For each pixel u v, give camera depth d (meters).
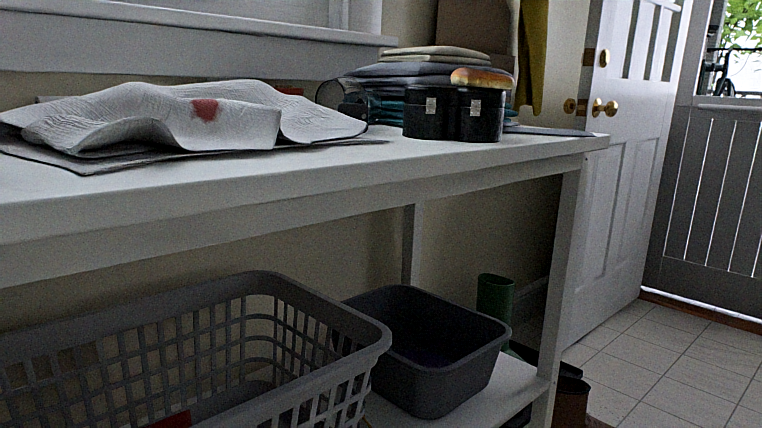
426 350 1.387
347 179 0.609
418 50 1.107
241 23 1.002
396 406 1.149
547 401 1.283
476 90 0.846
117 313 0.916
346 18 1.240
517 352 1.996
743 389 1.817
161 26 0.946
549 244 2.324
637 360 1.982
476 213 1.848
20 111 0.644
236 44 1.056
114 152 0.559
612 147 1.953
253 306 1.243
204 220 0.523
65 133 0.572
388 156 0.676
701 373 1.909
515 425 1.569
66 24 0.842
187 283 1.108
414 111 0.879
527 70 1.748
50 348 0.847
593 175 1.876
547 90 2.022
